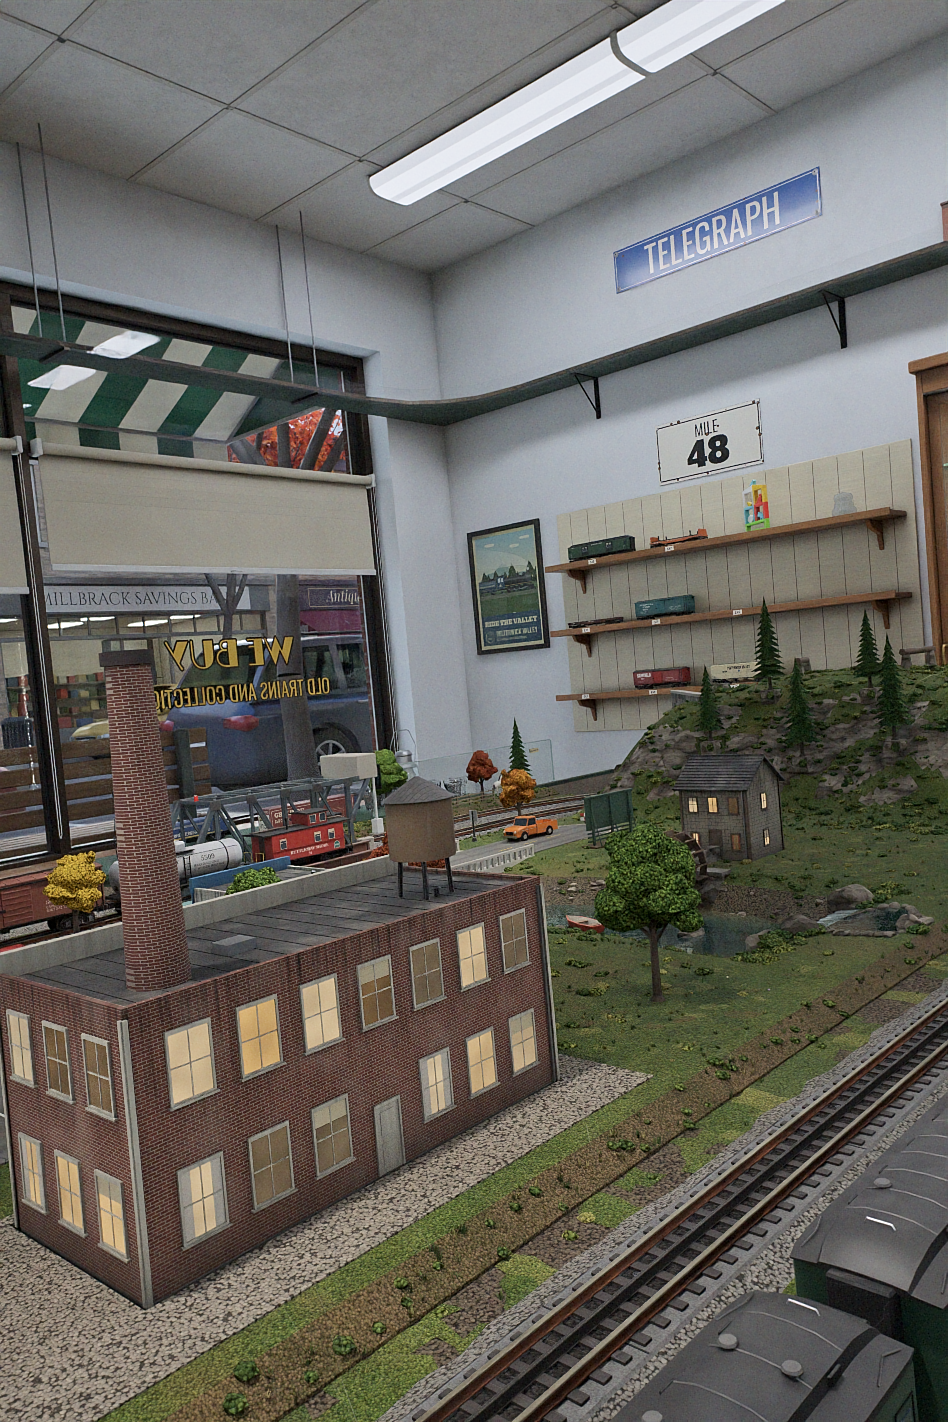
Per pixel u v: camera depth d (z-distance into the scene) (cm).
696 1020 95.3
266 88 372.6
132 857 62.3
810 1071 85.8
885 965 108.1
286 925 76.4
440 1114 74.6
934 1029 88.5
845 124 404.4
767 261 429.1
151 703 63.1
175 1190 59.8
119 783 62.4
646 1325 54.0
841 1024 95.9
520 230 508.0
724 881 156.1
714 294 445.7
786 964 109.7
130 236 428.5
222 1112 62.2
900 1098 77.6
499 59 367.5
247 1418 50.4
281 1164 65.0
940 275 386.3
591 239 483.9
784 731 222.9
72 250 410.5
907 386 397.0
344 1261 60.7
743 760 168.6
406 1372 53.4
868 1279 41.8
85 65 351.9
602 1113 77.5
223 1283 59.7
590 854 182.4
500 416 528.8
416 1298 58.5
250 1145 63.3
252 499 479.4
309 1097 66.7
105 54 346.9
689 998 101.5
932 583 360.2
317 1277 59.4
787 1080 84.4
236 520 472.5
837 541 418.4
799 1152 70.4
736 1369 35.5
